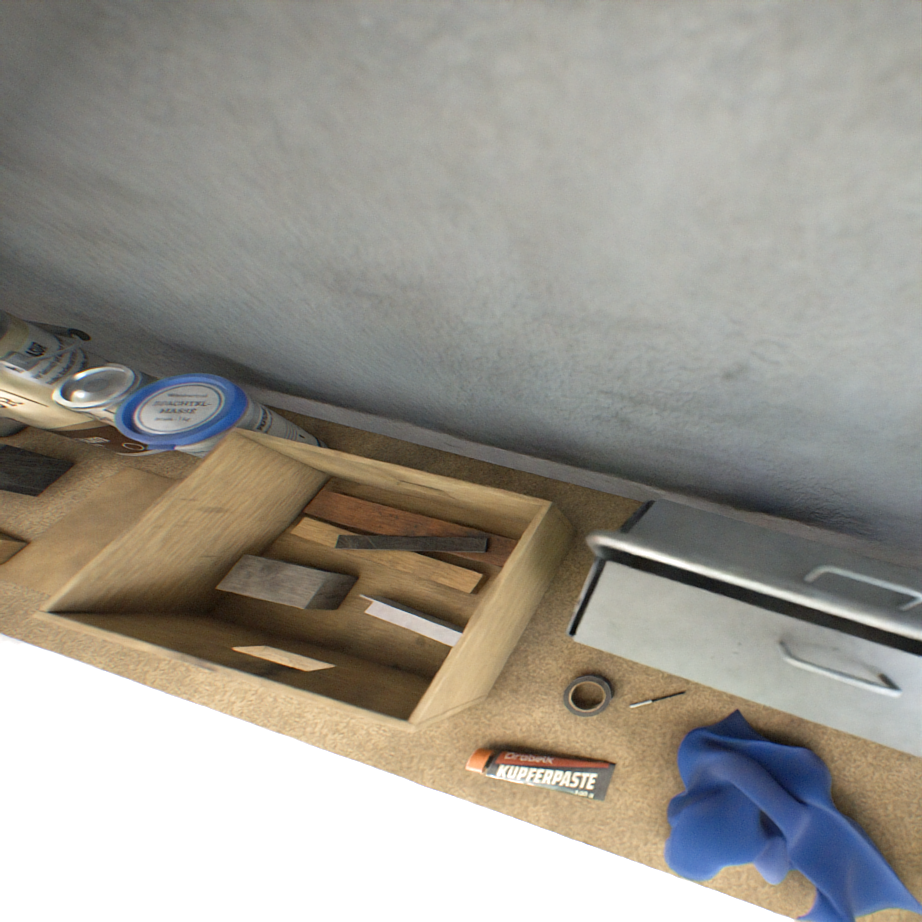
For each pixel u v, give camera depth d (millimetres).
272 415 421
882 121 117
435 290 247
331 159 180
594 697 381
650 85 124
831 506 397
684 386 270
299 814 470
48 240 321
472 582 402
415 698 315
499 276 220
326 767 490
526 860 454
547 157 153
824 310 183
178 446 368
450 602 411
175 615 370
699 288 190
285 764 491
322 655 365
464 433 497
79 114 195
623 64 121
